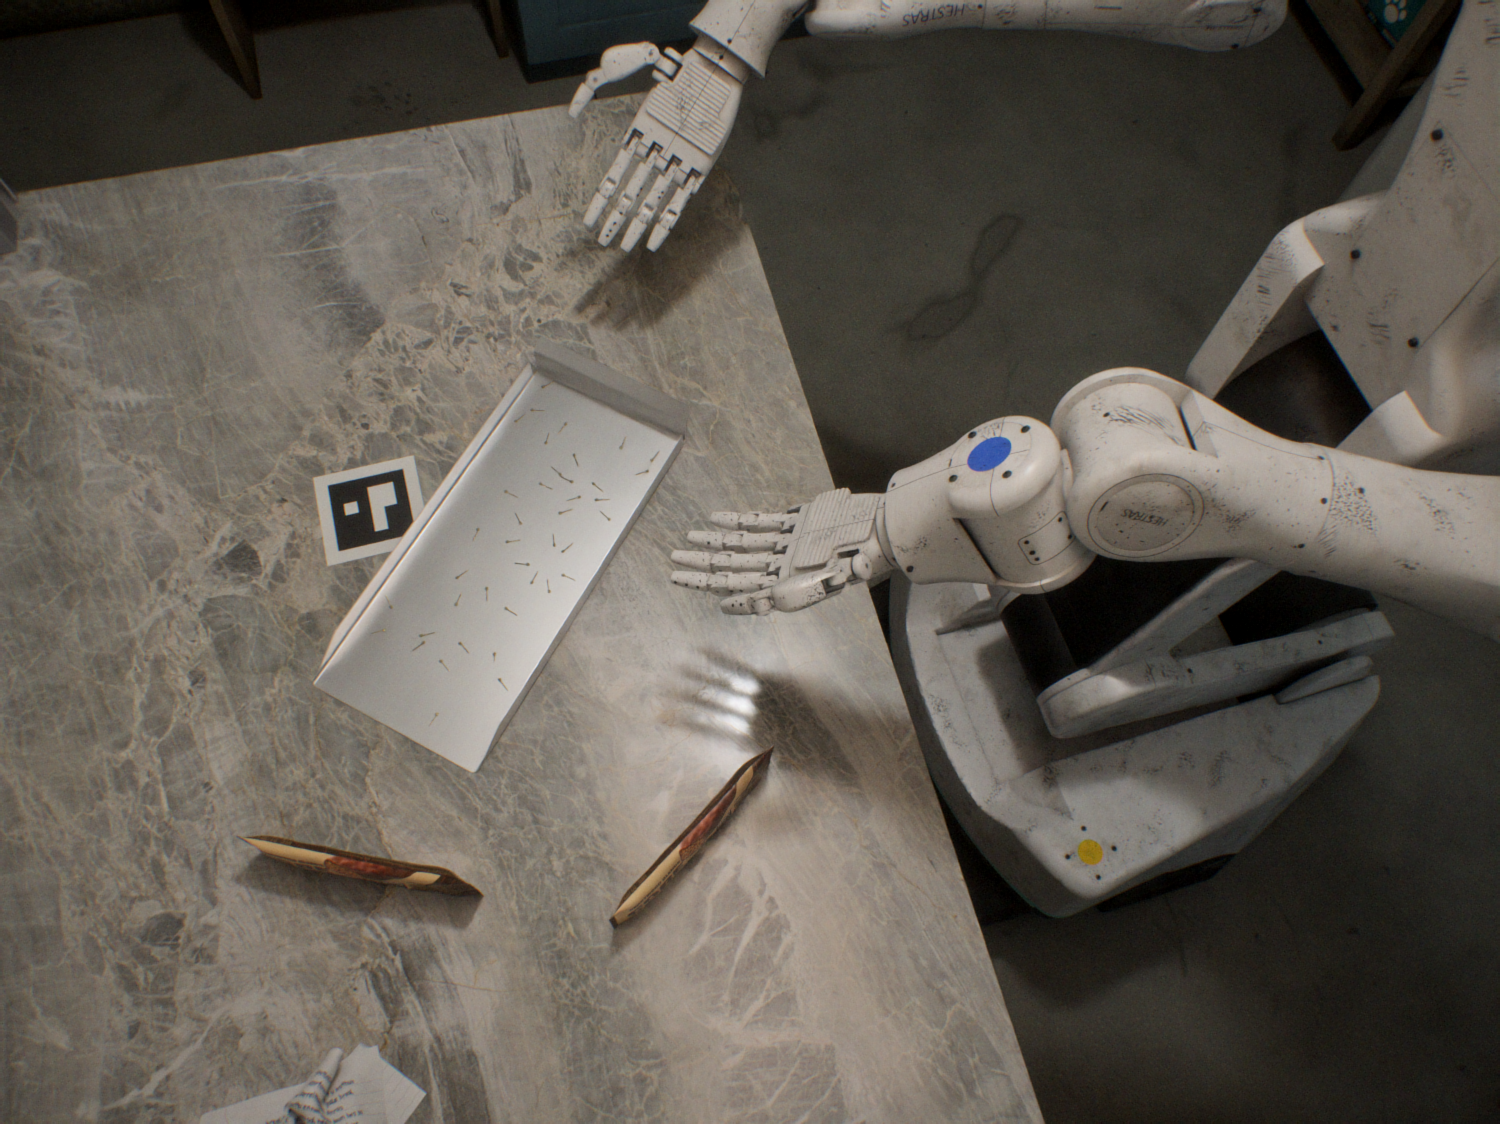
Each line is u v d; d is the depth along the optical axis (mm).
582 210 1194
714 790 949
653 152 997
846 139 2256
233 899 901
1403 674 1831
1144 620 1105
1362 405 854
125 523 1030
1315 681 1338
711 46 952
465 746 956
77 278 1137
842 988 889
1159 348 2075
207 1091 844
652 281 1160
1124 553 672
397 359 1111
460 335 1125
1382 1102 1571
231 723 958
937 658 1472
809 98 2297
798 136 2255
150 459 1058
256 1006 869
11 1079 843
